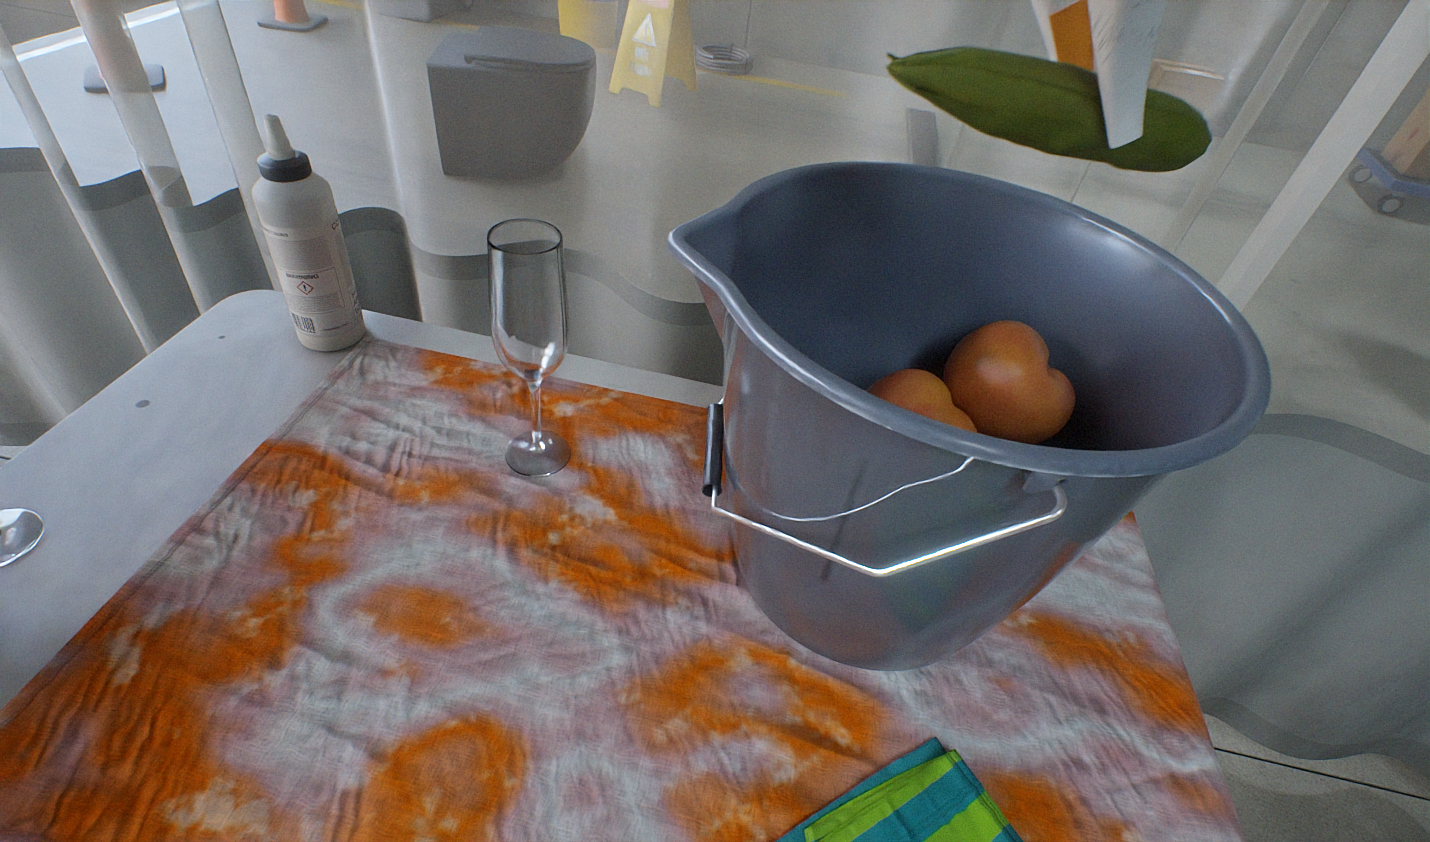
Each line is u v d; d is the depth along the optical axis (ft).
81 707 1.460
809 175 1.628
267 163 1.986
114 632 1.582
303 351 2.349
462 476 2.026
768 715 1.609
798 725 1.599
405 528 1.873
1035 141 1.011
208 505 1.858
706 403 2.381
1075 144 1.019
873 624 1.465
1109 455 0.999
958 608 1.371
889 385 1.620
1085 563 2.045
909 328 1.937
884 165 1.698
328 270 2.187
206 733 1.450
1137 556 2.074
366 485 1.964
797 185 1.618
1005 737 1.633
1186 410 1.355
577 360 2.473
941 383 1.643
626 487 2.064
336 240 2.173
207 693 1.508
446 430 2.152
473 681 1.591
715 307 1.384
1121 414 1.567
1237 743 4.341
